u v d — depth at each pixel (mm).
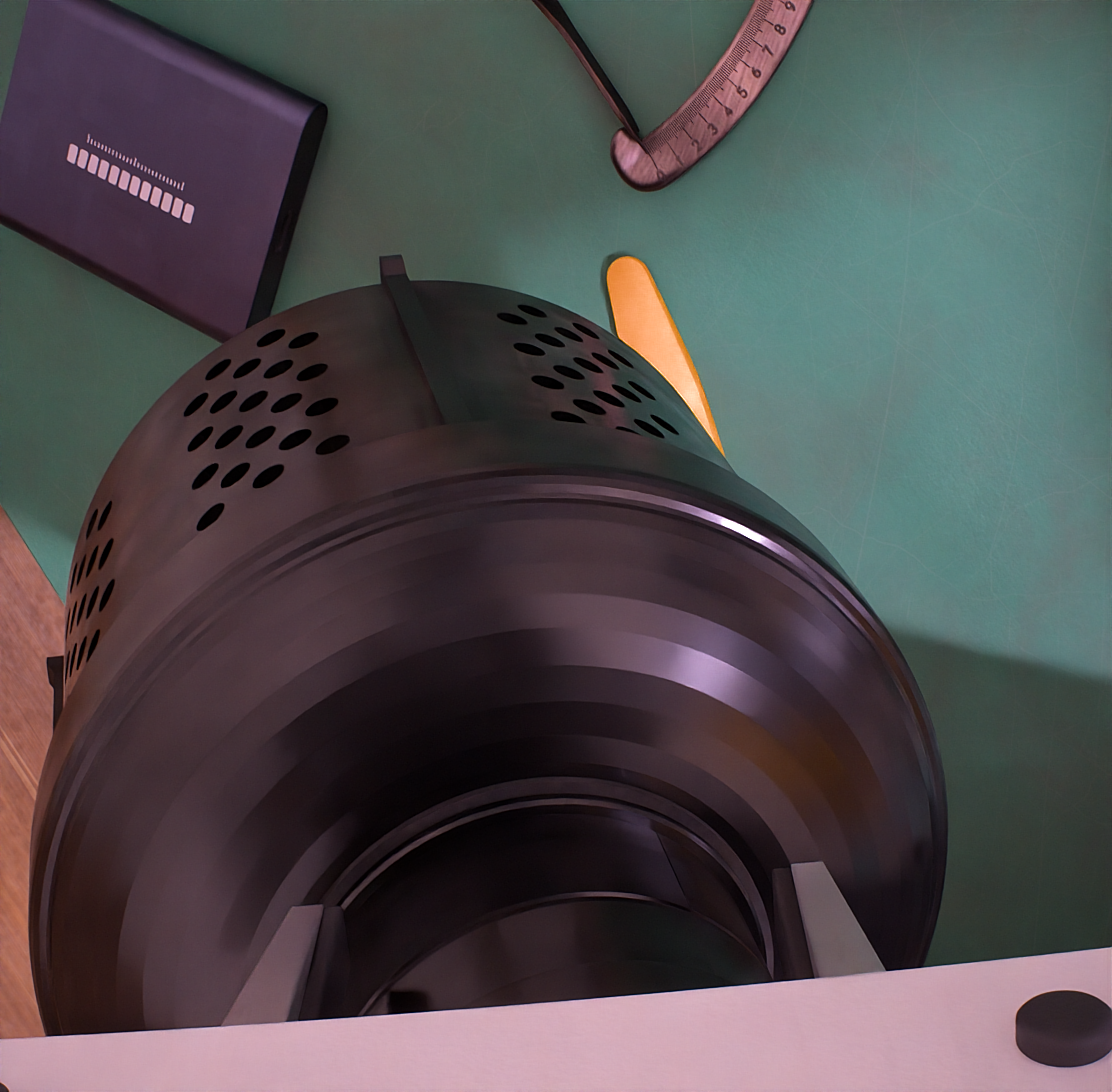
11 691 513
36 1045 130
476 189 419
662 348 409
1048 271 378
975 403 391
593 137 406
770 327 403
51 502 485
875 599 410
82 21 432
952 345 389
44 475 483
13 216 453
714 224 401
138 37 428
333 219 434
